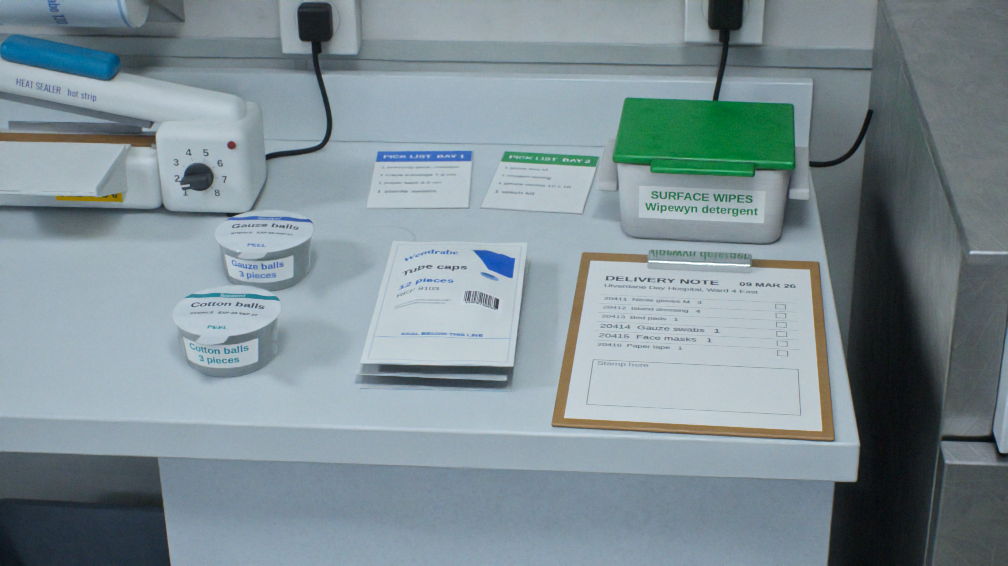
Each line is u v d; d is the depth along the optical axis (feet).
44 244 5.780
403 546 5.111
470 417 4.782
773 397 4.824
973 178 4.613
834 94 6.376
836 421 4.737
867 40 6.273
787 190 5.632
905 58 5.426
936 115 5.006
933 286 4.743
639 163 5.588
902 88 5.428
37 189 5.608
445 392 4.902
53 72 5.827
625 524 5.009
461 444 4.742
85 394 4.920
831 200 6.567
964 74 5.293
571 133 6.428
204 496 5.091
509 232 5.811
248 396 4.897
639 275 5.488
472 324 5.048
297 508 5.082
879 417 5.754
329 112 6.363
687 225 5.691
